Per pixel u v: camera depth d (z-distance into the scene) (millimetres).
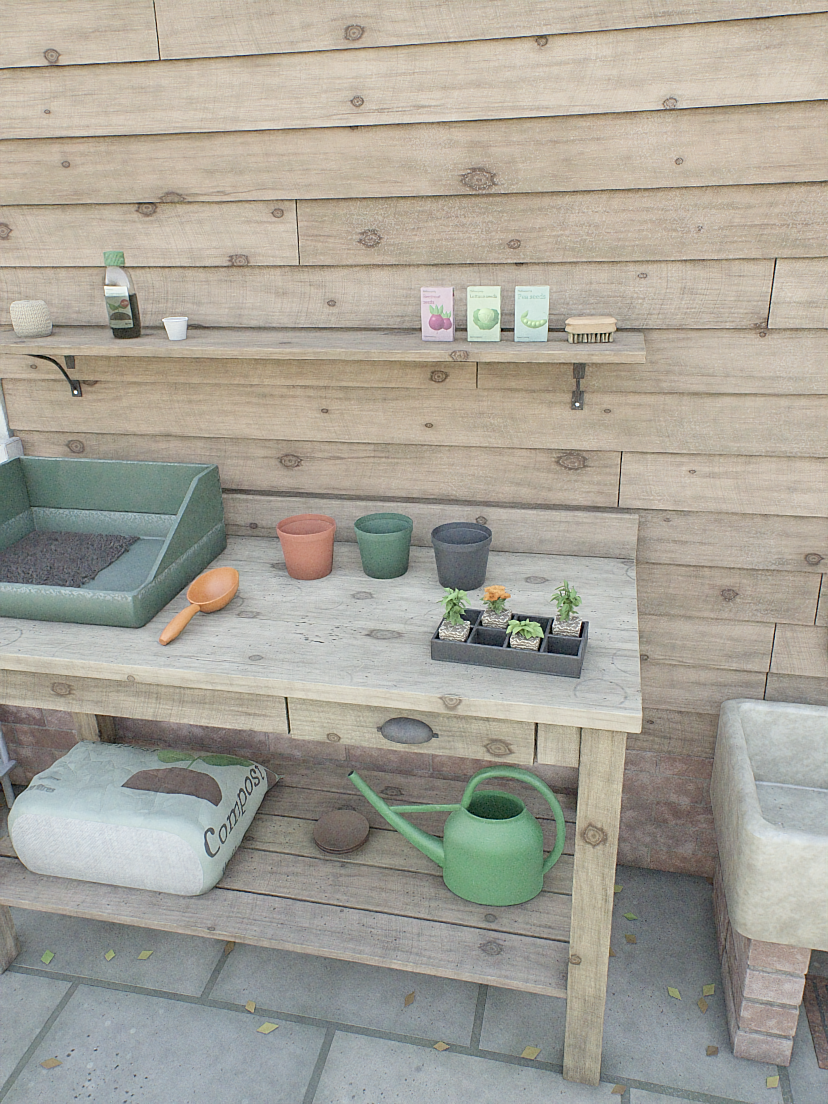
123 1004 1868
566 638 1438
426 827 1996
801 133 1482
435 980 1895
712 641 1896
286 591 1724
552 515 1812
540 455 1814
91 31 1668
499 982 1622
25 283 1914
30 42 1701
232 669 1452
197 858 1778
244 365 1873
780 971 1609
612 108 1521
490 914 1758
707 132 1511
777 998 1630
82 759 1975
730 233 1563
